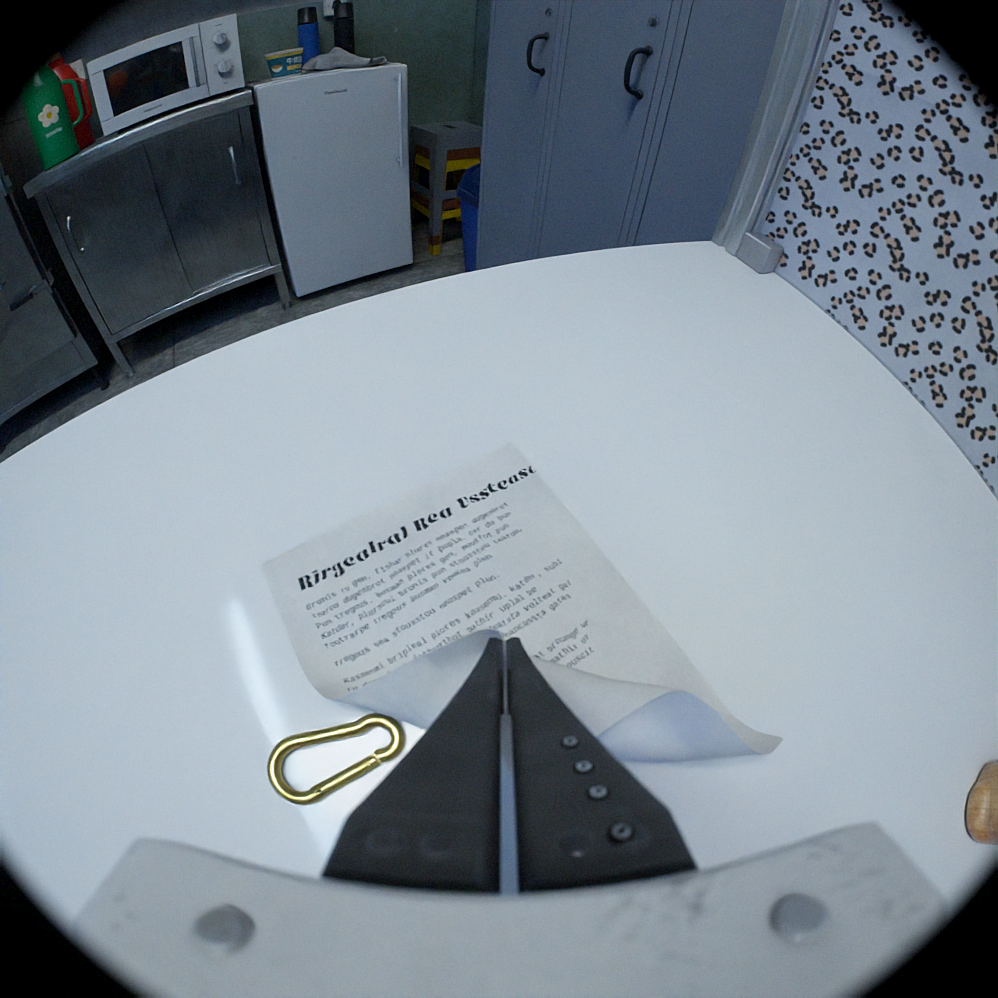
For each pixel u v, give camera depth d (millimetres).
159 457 225
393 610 187
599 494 233
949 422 302
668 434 262
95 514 199
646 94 552
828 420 289
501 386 273
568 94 685
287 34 951
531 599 190
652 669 176
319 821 135
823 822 136
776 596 204
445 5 1108
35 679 138
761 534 225
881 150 243
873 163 259
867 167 267
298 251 1334
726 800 147
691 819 143
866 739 158
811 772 151
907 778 141
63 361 1023
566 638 182
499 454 241
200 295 1237
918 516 243
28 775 109
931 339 292
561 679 142
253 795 137
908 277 288
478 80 1446
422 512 218
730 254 444
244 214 1142
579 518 224
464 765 66
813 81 253
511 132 889
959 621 194
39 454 218
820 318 387
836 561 218
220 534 202
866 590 207
